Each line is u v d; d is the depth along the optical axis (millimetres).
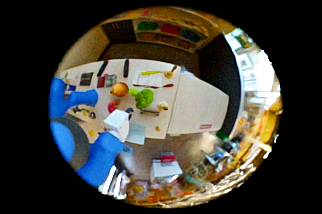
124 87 305
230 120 572
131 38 690
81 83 246
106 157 74
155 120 475
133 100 421
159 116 476
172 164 1436
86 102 233
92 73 270
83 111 308
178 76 454
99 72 275
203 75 1247
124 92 319
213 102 569
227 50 419
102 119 381
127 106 418
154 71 402
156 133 495
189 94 495
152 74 414
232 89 572
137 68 382
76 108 254
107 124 139
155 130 489
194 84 491
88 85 282
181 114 509
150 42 978
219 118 642
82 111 303
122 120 174
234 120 509
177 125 519
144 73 391
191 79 478
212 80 980
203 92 521
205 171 1602
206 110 561
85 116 321
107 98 370
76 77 196
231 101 597
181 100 490
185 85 477
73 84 205
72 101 113
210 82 1040
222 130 656
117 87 269
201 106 539
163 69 422
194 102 516
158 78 428
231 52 370
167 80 444
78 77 214
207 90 529
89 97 252
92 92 286
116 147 120
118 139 153
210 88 534
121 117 182
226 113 663
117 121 161
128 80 387
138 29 449
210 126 621
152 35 700
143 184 1707
